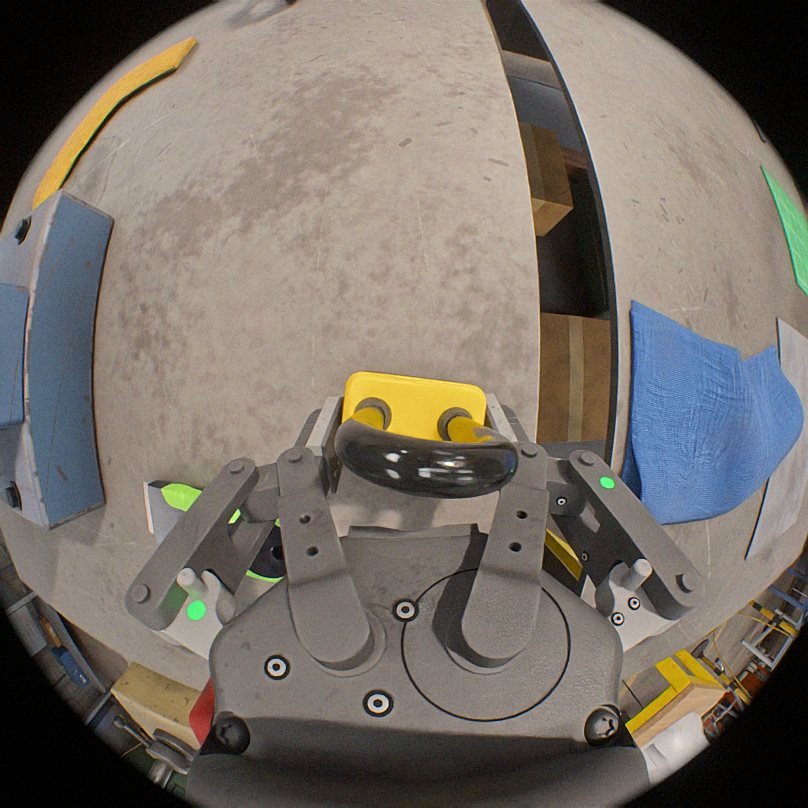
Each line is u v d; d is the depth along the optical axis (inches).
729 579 7.78
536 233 31.33
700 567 7.45
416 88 5.61
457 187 6.01
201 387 6.23
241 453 6.40
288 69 5.29
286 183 5.84
